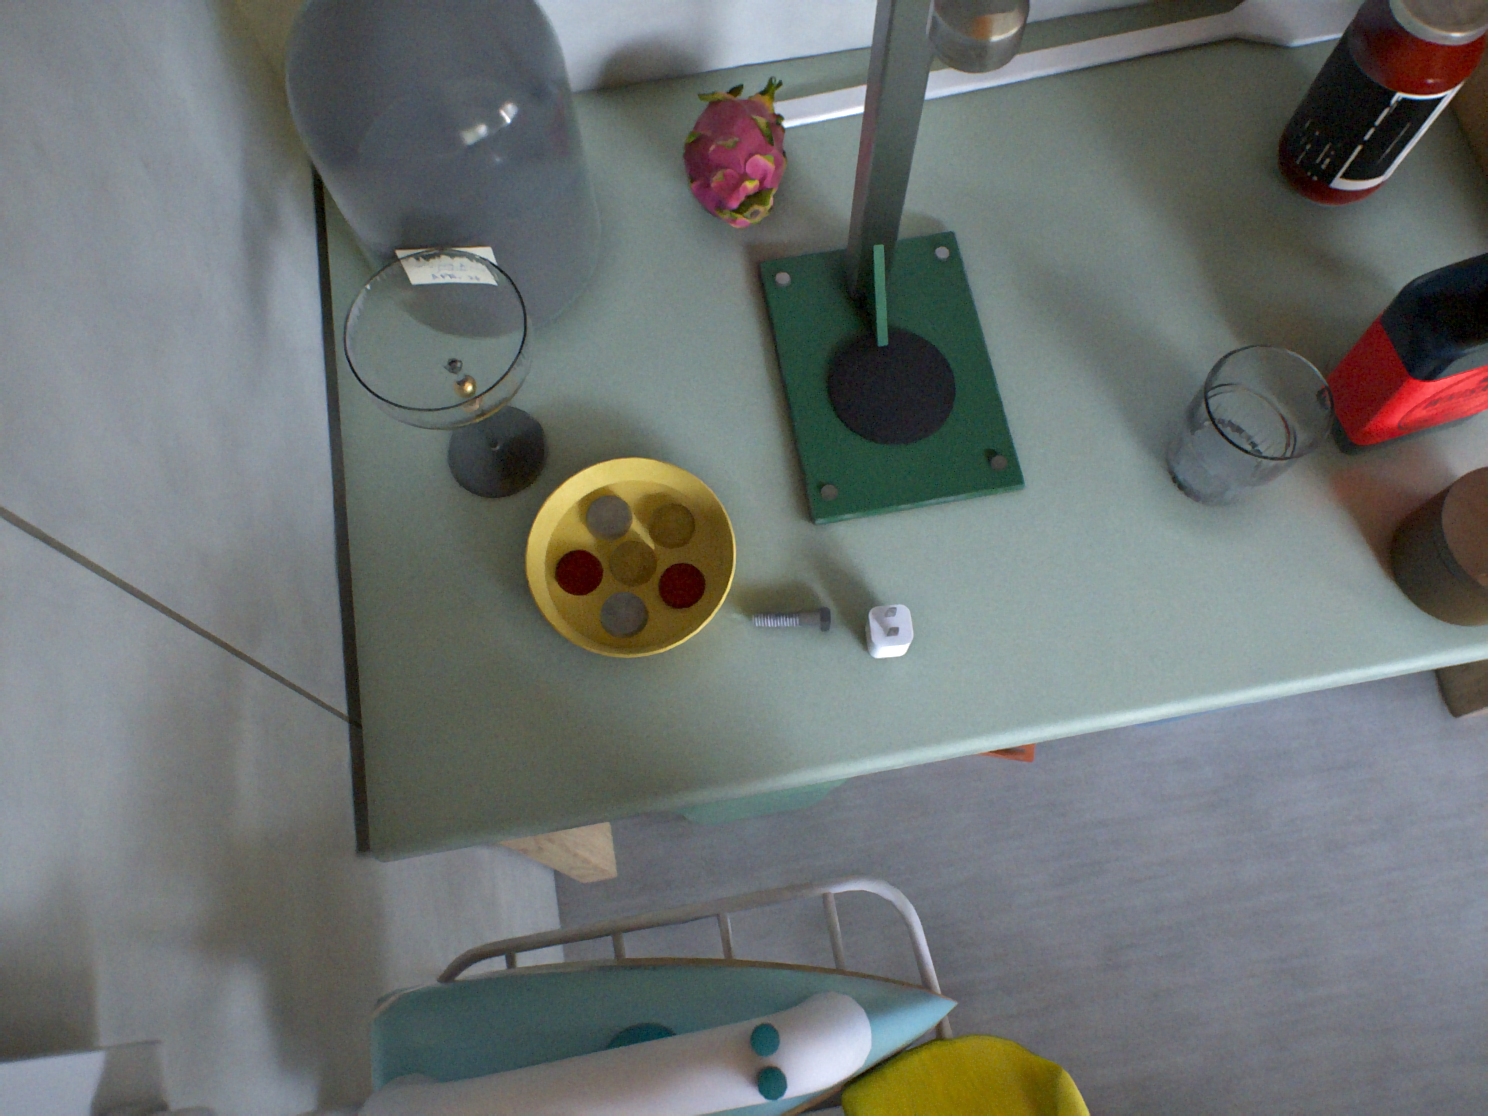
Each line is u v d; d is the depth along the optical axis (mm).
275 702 620
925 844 1448
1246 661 741
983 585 759
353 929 681
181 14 658
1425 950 1402
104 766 438
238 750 562
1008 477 775
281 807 604
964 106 884
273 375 708
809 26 875
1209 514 774
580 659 745
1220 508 775
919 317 816
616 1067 441
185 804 498
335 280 839
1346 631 746
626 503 771
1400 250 839
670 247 846
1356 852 1440
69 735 418
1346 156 794
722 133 788
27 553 412
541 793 717
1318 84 787
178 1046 457
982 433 786
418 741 729
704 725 730
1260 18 902
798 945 1411
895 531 772
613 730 730
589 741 728
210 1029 486
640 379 811
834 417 791
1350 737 1487
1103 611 752
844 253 833
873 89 640
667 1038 453
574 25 834
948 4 473
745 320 825
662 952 1409
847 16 872
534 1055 503
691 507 772
